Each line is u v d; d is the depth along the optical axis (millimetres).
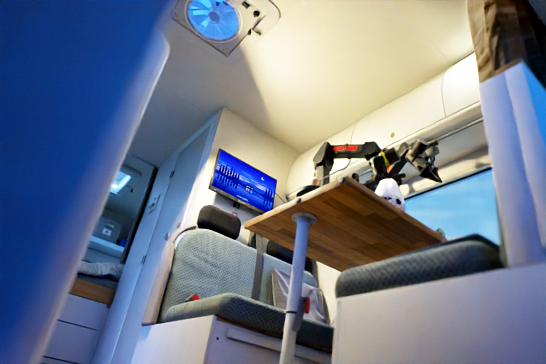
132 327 2191
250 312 1351
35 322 573
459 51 1985
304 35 2047
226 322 1345
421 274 794
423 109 1960
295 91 2406
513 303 620
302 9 1918
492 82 843
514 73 807
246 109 2615
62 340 2474
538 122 718
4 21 164
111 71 189
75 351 2499
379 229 1356
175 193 2639
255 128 2736
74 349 2499
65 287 617
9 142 150
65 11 184
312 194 1243
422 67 2108
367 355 799
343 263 1680
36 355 563
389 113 2181
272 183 2567
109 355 2302
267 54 2192
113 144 746
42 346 572
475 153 1966
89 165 167
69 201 157
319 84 2328
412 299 773
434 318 718
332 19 1941
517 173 709
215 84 2455
